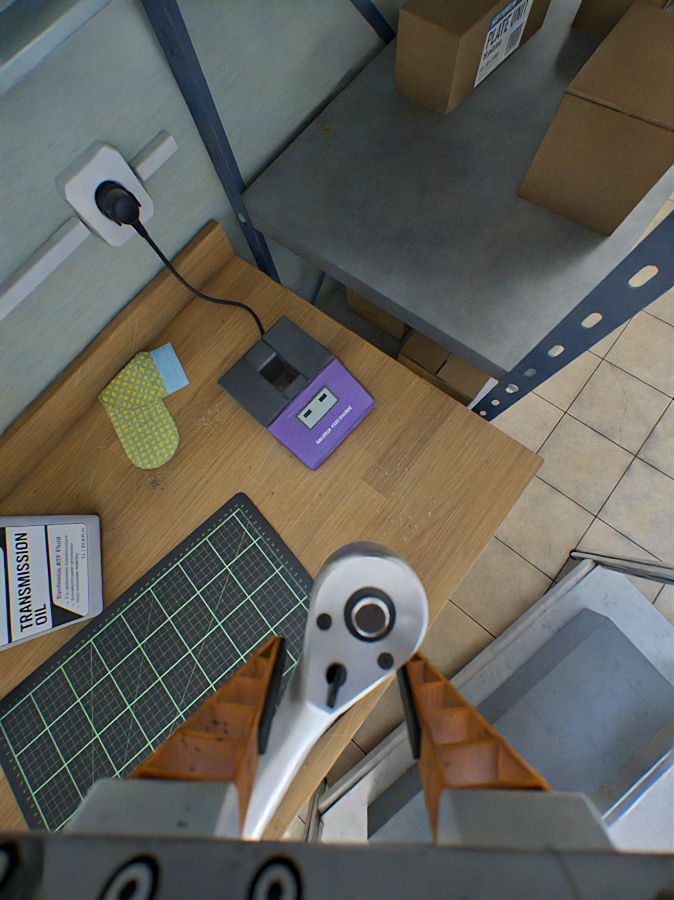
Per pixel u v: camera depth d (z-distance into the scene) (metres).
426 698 0.092
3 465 0.452
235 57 0.396
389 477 0.440
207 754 0.076
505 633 1.044
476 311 0.408
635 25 0.339
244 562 0.427
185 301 0.527
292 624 0.405
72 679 0.414
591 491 1.227
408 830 0.848
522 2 0.438
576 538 1.195
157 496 0.464
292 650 0.398
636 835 0.469
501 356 0.391
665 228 0.184
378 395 0.468
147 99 0.355
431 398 0.459
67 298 0.410
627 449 1.249
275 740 0.096
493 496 0.421
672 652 0.965
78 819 0.058
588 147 0.356
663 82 0.319
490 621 1.159
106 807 0.060
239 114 0.440
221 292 0.534
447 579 0.404
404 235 0.443
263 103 0.456
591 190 0.385
